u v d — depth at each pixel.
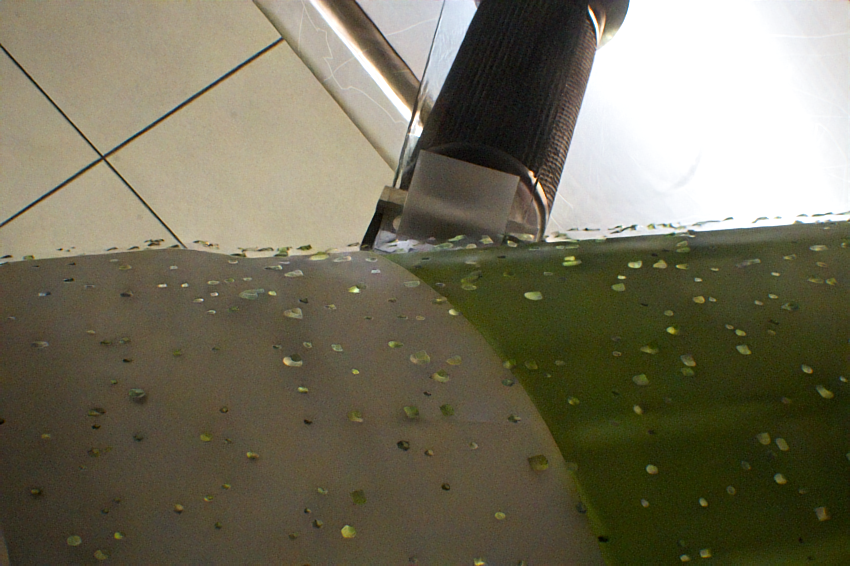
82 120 1.554
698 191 0.414
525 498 0.088
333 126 1.488
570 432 0.092
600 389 0.096
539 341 0.098
